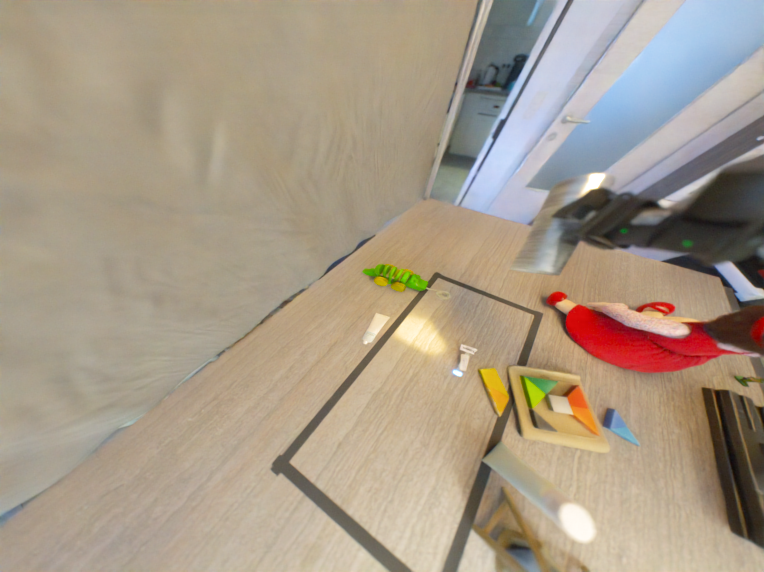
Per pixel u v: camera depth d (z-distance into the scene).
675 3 0.782
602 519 0.314
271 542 0.295
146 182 0.204
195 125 0.205
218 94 0.204
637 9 0.892
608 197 0.229
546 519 0.313
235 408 0.398
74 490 0.325
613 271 0.647
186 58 0.175
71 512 0.310
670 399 0.420
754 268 0.873
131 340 0.291
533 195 1.665
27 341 0.209
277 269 0.445
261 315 0.508
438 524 0.308
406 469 0.346
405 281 0.558
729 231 0.163
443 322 0.524
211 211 0.268
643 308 0.525
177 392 0.414
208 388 0.420
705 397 0.420
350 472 0.343
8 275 0.172
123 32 0.147
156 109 0.181
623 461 0.357
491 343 0.490
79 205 0.179
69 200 0.173
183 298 0.312
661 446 0.371
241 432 0.375
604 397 0.420
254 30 0.199
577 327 0.490
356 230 0.638
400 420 0.390
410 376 0.440
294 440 0.368
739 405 0.383
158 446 0.361
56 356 0.235
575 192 0.274
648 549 0.296
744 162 0.151
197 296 0.330
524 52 2.358
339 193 0.443
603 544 0.298
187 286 0.306
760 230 0.154
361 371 0.445
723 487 0.336
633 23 0.846
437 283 0.605
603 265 0.664
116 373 0.306
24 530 0.298
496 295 0.581
